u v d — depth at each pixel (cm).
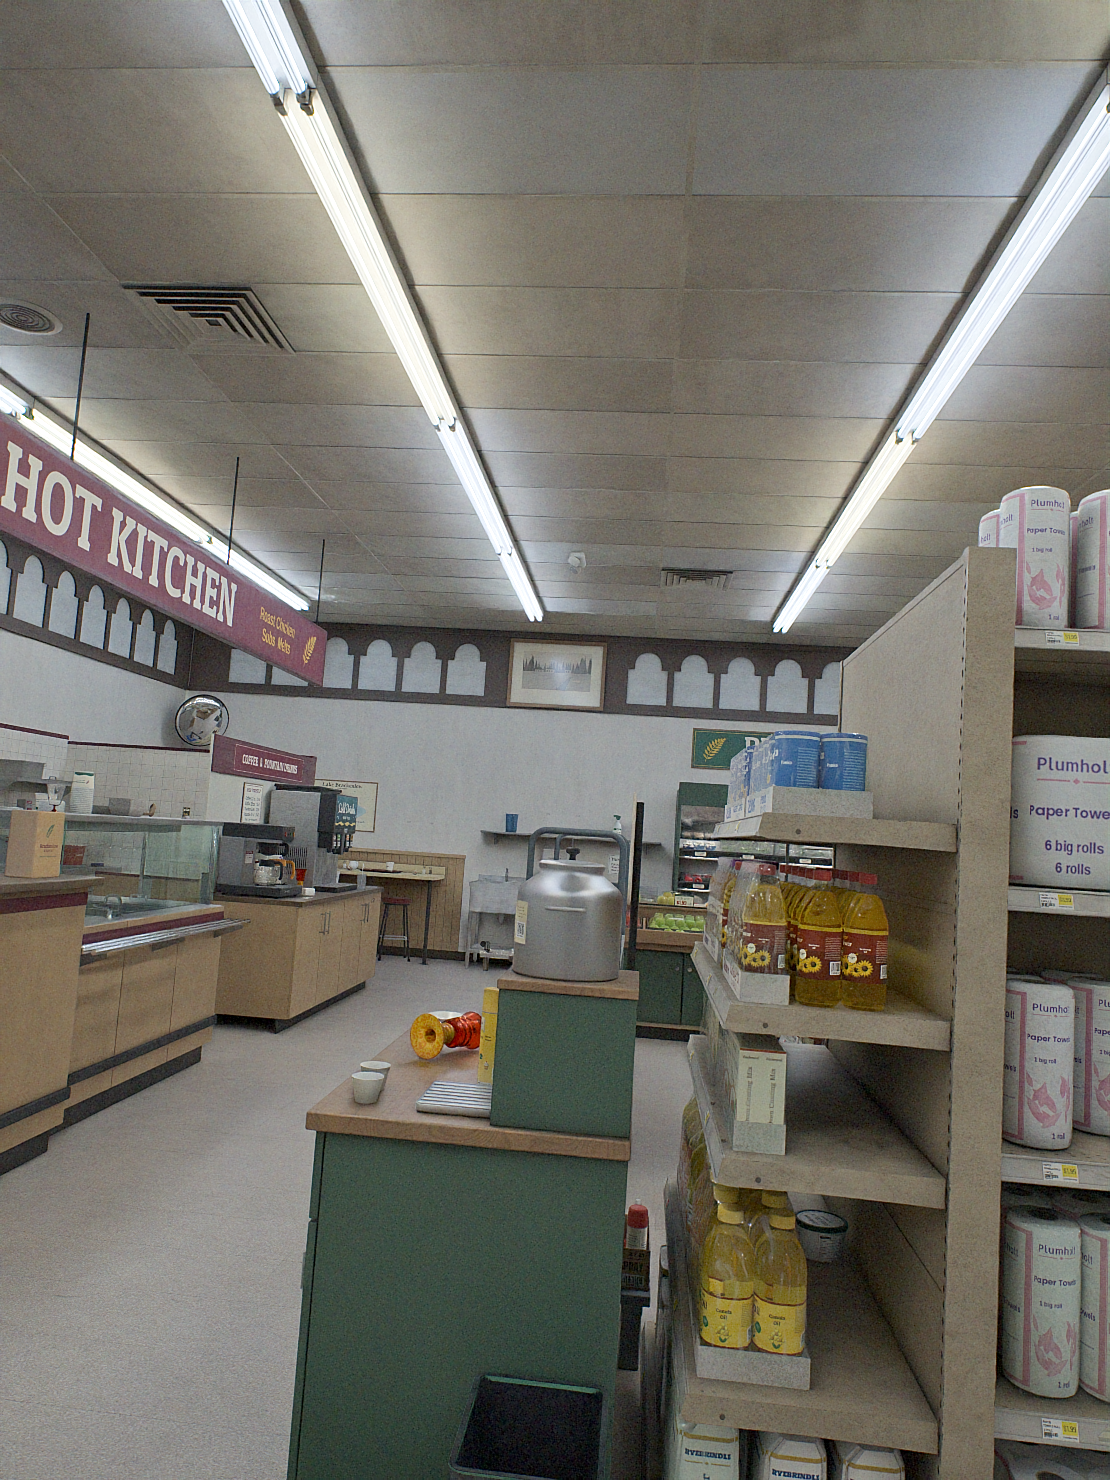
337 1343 184.9
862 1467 169.1
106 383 549.9
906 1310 187.8
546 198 363.7
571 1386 174.4
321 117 320.9
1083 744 185.5
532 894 195.0
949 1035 169.4
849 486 628.8
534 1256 183.2
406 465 643.8
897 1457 169.9
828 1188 168.9
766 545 761.6
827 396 506.8
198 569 593.2
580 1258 182.4
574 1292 182.0
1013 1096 178.7
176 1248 335.1
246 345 487.5
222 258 418.1
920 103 306.9
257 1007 680.3
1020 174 335.4
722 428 554.5
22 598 863.3
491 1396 175.2
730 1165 170.6
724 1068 202.1
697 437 569.2
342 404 556.2
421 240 396.0
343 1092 202.0
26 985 389.4
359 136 338.6
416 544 822.7
